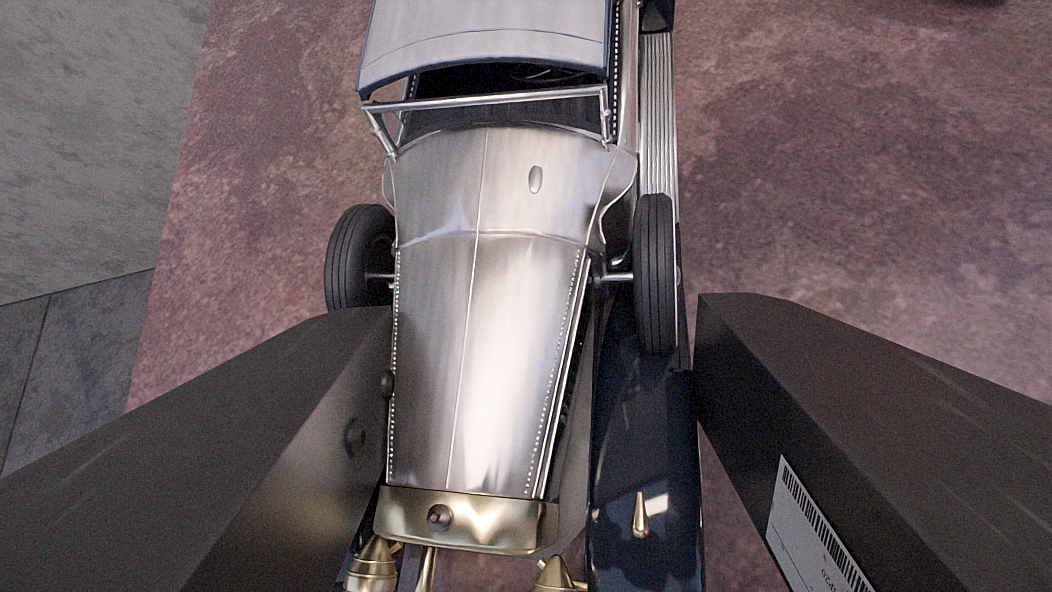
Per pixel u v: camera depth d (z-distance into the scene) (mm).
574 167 101
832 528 54
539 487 86
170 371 170
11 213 1120
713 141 161
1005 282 127
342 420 74
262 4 243
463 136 104
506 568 125
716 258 145
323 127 201
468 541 78
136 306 1348
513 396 86
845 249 138
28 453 1234
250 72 224
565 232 97
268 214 189
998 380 119
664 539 84
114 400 1242
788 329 80
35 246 1236
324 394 68
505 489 82
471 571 126
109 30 781
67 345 1345
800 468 60
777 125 158
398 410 92
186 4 761
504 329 90
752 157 155
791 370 67
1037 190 134
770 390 67
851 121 153
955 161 142
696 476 88
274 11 239
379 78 95
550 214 97
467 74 142
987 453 50
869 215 141
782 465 64
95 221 1182
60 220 1162
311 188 189
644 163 142
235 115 215
